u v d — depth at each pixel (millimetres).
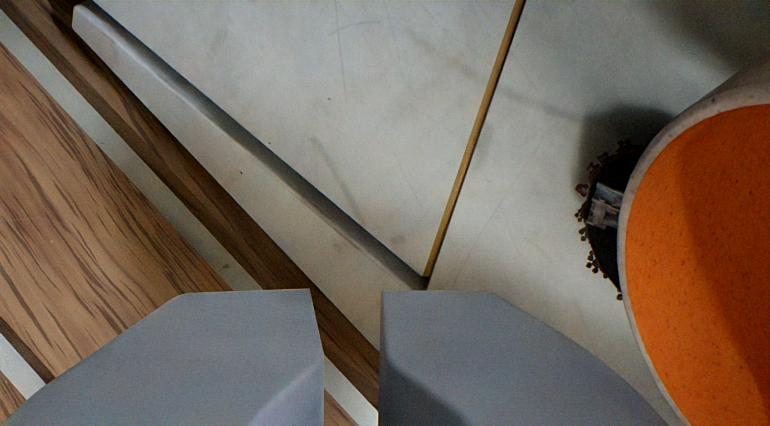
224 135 520
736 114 316
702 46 385
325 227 508
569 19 407
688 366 324
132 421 183
